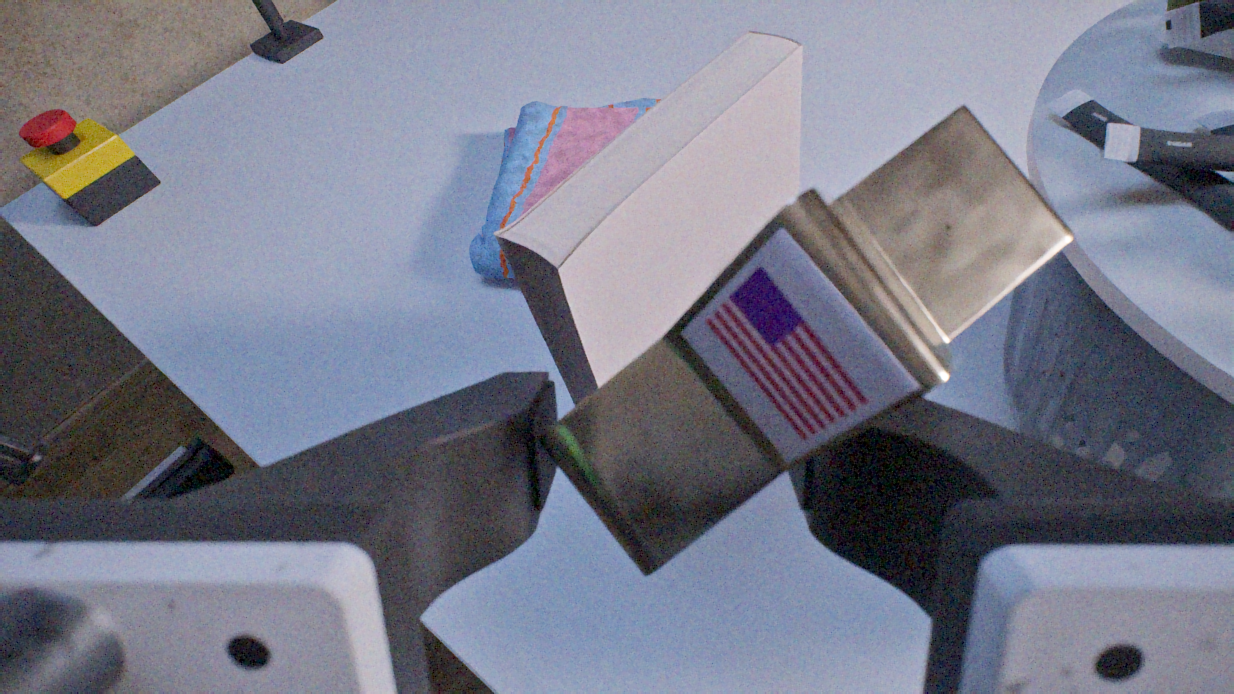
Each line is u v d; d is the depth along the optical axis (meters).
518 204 0.447
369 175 0.569
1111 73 0.248
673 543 0.093
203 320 0.490
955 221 0.095
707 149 0.221
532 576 0.329
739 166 0.241
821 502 0.097
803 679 0.281
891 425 0.087
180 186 0.612
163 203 0.599
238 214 0.567
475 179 0.539
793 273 0.074
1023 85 0.492
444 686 1.077
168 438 1.507
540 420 0.103
